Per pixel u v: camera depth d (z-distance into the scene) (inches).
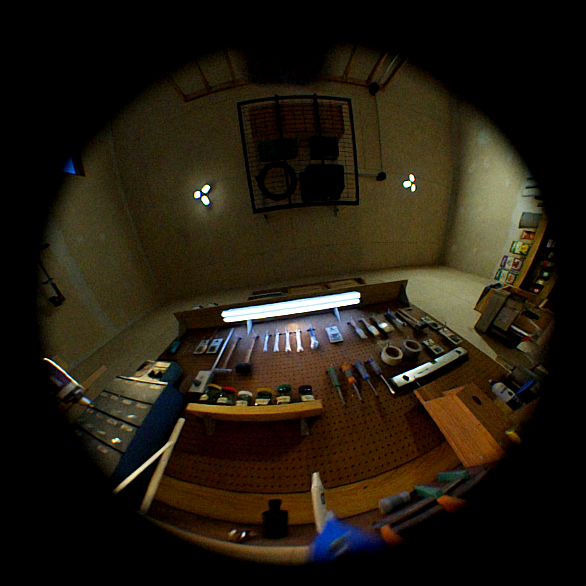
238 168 51.76
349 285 42.60
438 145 43.37
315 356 27.60
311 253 78.70
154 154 37.96
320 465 10.51
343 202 45.54
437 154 46.66
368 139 46.75
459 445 6.35
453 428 7.74
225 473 9.54
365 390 18.78
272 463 11.05
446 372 16.58
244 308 37.29
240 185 56.36
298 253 78.06
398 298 43.64
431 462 7.35
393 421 13.27
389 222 71.40
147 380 15.81
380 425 13.35
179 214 57.92
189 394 19.88
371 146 48.76
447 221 69.99
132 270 55.24
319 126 30.01
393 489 6.55
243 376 24.31
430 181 56.64
